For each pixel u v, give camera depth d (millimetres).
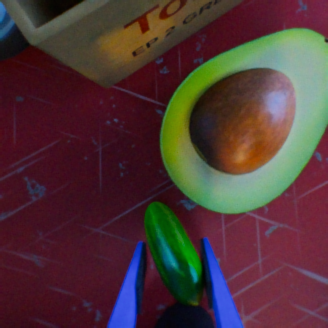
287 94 131
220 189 140
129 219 179
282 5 189
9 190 180
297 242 179
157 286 176
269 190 140
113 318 116
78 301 175
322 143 183
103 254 177
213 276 134
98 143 182
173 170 140
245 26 188
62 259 177
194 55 186
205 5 149
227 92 129
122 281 176
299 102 143
